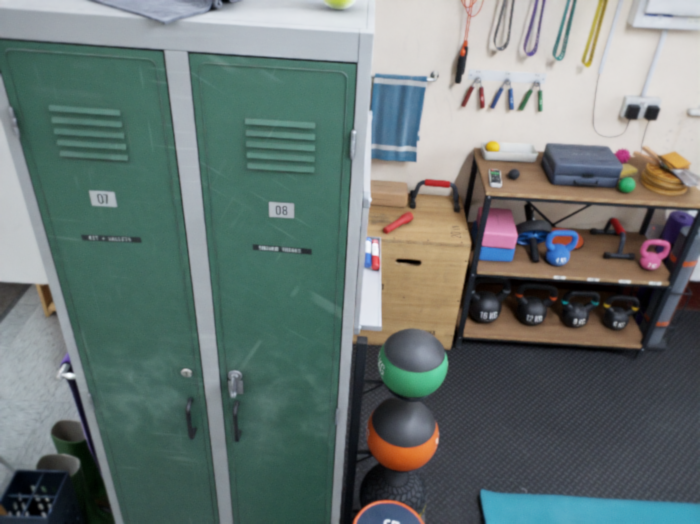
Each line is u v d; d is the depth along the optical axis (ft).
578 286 10.829
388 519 5.685
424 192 9.990
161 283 4.046
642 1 8.012
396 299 9.360
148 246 3.881
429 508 7.641
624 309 10.435
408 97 8.830
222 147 3.476
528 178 8.635
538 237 9.413
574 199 8.303
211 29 3.111
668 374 9.726
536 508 7.698
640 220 10.150
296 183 3.589
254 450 4.988
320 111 3.335
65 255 3.944
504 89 8.985
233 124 3.395
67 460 6.629
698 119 9.149
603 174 8.397
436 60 8.780
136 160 3.542
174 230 3.806
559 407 9.061
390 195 9.313
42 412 8.530
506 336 9.740
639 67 8.747
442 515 7.575
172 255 3.914
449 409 8.920
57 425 6.889
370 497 6.697
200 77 3.251
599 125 9.248
